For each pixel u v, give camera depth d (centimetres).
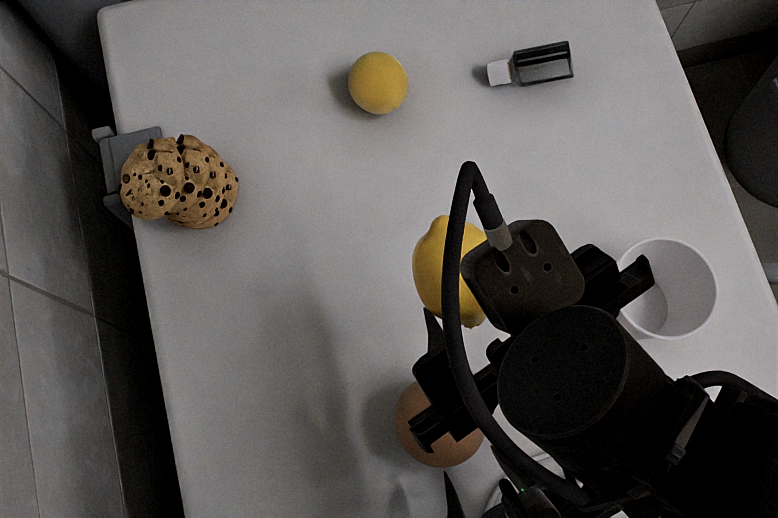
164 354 71.8
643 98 77.9
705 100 171.4
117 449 85.7
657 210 74.7
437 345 43.2
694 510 31.7
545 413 30.2
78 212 92.7
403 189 75.7
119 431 87.7
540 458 68.3
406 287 73.1
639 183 75.5
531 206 75.0
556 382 30.7
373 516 67.6
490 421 28.9
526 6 80.9
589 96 78.0
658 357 71.0
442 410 43.1
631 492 31.2
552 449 30.4
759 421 30.8
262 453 69.2
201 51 80.0
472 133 77.2
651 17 80.3
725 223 74.3
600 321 31.0
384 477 68.5
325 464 68.9
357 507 67.9
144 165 68.0
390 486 68.3
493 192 75.5
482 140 76.9
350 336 71.9
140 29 80.8
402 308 72.5
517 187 75.6
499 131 77.2
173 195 67.0
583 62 79.1
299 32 80.5
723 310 72.0
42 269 77.5
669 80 78.4
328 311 72.6
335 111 78.0
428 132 77.2
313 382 70.8
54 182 87.1
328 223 74.9
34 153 83.2
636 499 34.0
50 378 73.0
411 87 78.6
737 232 74.0
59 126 93.5
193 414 70.2
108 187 75.7
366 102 73.8
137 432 93.7
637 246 64.3
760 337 71.3
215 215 73.8
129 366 97.0
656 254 67.2
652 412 30.1
